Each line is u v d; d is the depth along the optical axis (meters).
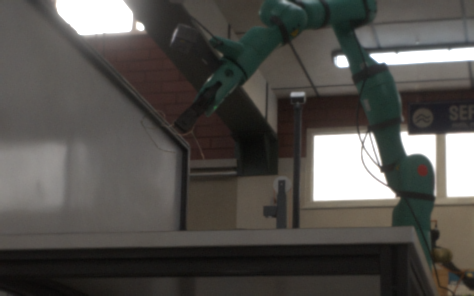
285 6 2.438
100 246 1.959
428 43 7.837
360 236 1.859
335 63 8.033
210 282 2.311
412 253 1.935
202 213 9.075
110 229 2.852
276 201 5.038
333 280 2.244
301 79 8.645
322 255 1.880
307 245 1.888
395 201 8.747
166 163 3.347
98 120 2.783
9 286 2.130
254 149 9.067
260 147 9.058
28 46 2.374
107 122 2.847
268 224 8.925
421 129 7.651
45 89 2.459
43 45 2.454
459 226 8.564
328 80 8.652
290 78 8.629
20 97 2.329
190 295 2.503
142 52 9.496
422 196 2.652
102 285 2.391
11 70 2.288
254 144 9.076
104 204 2.813
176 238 1.931
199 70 7.513
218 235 1.915
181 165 3.506
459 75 8.463
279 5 2.442
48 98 2.475
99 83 2.796
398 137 2.733
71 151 2.602
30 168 2.371
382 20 7.452
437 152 8.748
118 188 2.919
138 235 1.947
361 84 2.696
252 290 2.405
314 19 2.515
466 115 7.597
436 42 7.815
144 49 9.497
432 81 8.600
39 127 2.423
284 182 4.949
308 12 2.504
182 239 1.928
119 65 9.522
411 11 7.291
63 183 2.550
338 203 8.851
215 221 9.035
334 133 9.002
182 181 3.500
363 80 2.690
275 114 9.024
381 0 7.131
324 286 2.324
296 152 3.409
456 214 8.588
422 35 7.694
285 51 8.063
